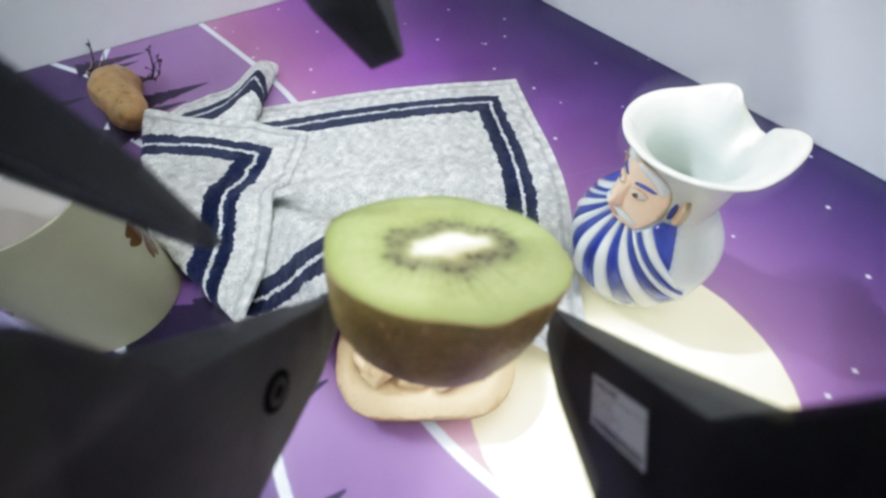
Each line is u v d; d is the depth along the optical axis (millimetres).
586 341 85
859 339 321
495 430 283
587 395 84
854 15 389
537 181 422
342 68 560
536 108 503
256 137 450
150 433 51
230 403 66
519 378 304
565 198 407
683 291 285
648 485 65
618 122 486
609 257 284
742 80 491
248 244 362
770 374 305
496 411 290
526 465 270
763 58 464
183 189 378
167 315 337
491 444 277
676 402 59
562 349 97
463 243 98
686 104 266
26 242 232
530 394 297
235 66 565
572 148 458
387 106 501
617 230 280
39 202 306
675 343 320
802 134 220
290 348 83
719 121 259
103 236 271
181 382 55
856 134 427
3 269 234
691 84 532
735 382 301
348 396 269
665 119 267
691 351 316
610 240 283
